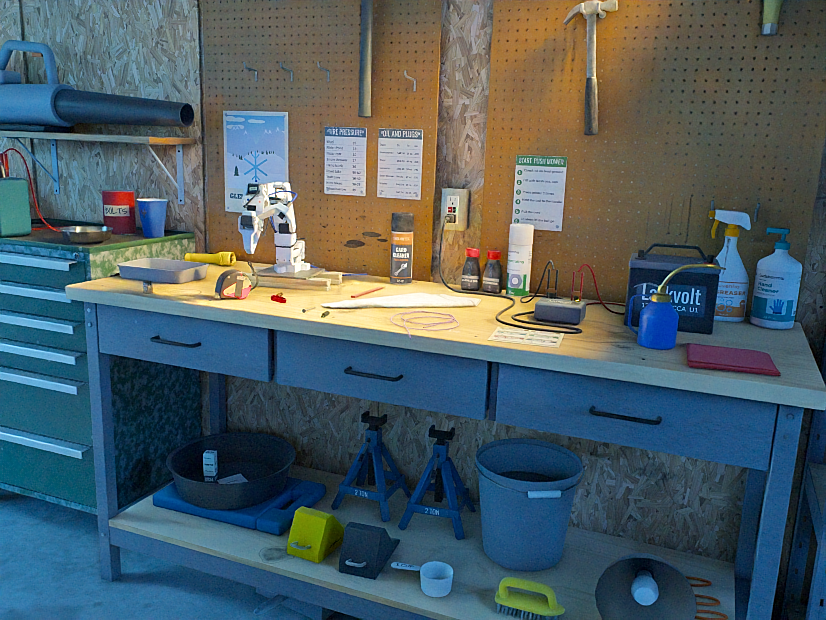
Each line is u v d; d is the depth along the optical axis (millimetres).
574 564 1997
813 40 1741
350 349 1726
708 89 1844
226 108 2385
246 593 2155
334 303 1880
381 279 2235
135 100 2358
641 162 1936
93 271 2140
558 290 2085
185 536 2068
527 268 2033
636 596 1687
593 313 1881
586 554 2047
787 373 1429
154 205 2402
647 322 1565
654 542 2144
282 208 1807
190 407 2619
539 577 1931
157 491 2319
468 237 2182
